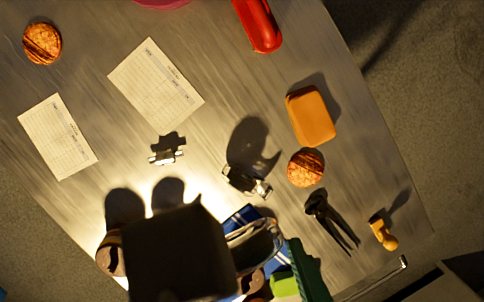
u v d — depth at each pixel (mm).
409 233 658
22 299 1713
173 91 517
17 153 529
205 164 565
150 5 429
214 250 66
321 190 601
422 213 643
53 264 1639
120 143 540
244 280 550
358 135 570
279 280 632
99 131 530
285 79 527
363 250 660
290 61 518
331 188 601
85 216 581
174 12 478
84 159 542
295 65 521
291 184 591
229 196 589
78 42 479
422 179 1640
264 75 522
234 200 593
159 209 587
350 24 1347
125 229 69
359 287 1862
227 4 481
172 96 519
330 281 682
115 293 1733
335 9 1322
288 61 518
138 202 579
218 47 502
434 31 1381
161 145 547
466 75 1465
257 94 532
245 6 442
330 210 618
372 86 1448
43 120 512
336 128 562
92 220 585
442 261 1866
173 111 528
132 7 470
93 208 577
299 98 518
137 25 479
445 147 1588
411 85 1460
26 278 1661
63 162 540
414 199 628
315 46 513
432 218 1737
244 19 448
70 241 1595
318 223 625
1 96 493
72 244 1603
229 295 67
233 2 440
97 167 551
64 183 556
